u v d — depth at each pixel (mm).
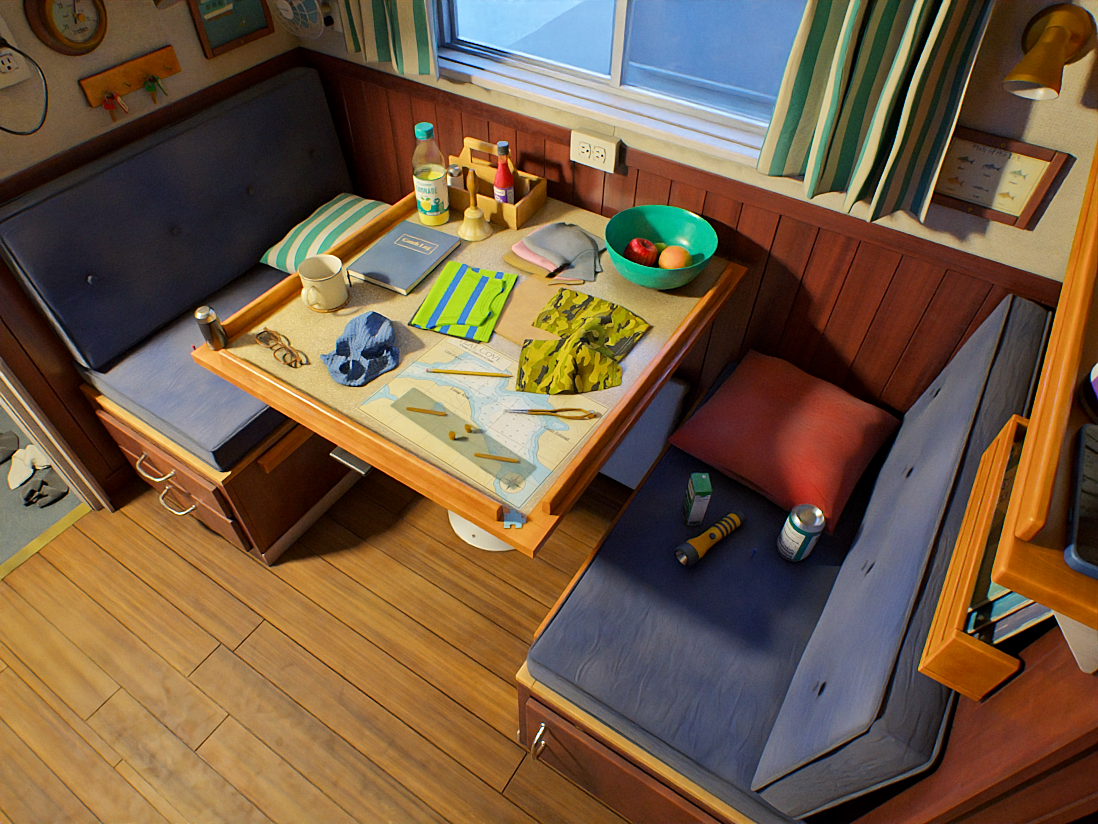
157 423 1665
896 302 1461
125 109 1600
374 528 1989
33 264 1510
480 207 1682
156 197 1678
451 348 1400
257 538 1820
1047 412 557
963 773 694
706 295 1465
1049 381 599
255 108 1819
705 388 1925
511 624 1800
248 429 1638
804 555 1347
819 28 1138
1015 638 731
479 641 1769
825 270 1505
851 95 1164
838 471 1391
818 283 1534
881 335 1528
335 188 2119
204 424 1616
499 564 1915
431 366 1365
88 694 1674
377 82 1873
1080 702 543
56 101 1504
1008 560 483
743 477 1446
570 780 1555
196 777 1554
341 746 1600
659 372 1350
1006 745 632
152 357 1758
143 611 1817
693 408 1812
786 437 1429
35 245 1500
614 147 1565
